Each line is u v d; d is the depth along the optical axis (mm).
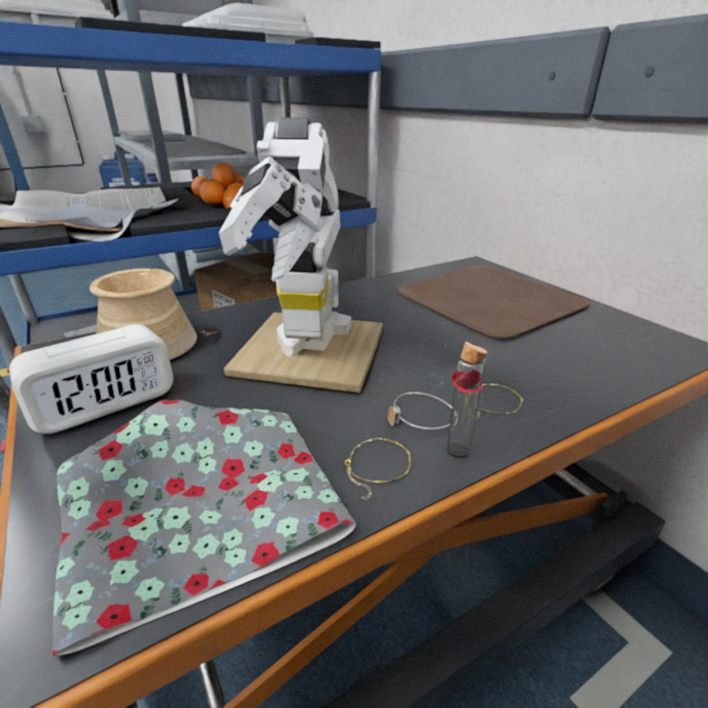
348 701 530
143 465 389
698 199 655
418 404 500
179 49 841
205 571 321
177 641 286
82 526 355
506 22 837
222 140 2314
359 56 1015
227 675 726
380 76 1067
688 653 764
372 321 683
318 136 431
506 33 842
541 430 464
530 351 607
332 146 1444
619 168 734
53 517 365
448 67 946
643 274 743
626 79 675
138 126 3589
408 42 1054
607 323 683
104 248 912
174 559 329
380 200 1299
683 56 612
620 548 712
